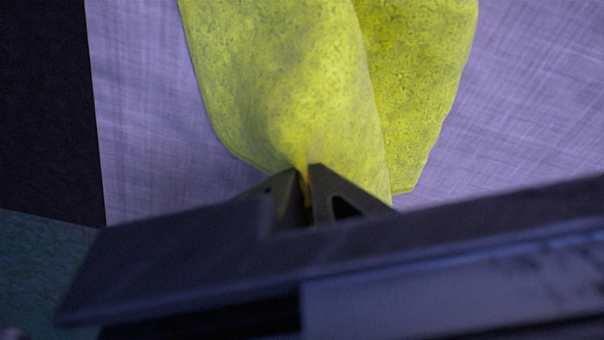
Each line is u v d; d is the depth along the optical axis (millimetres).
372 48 127
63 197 1354
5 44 988
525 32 129
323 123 98
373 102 119
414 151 153
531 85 141
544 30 128
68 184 1311
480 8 124
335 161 111
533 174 169
